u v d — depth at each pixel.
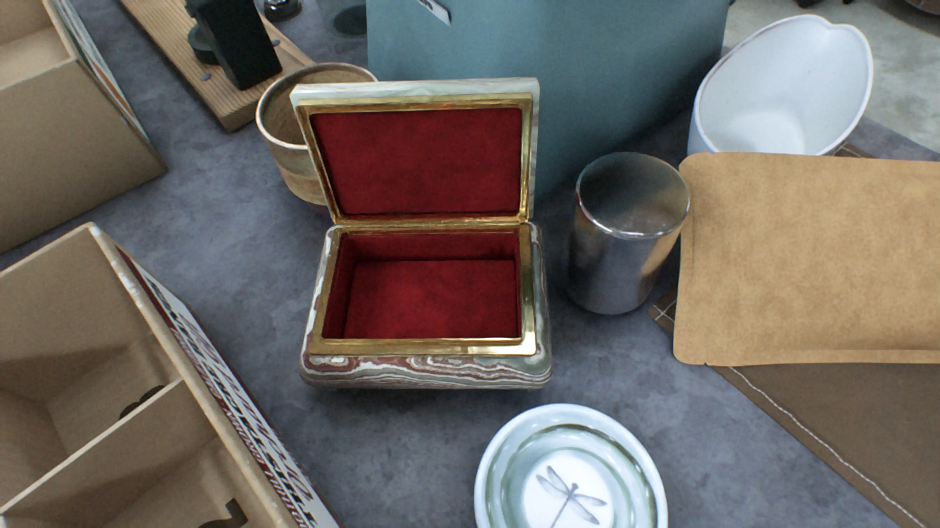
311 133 0.277
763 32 0.373
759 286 0.297
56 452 0.290
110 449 0.244
